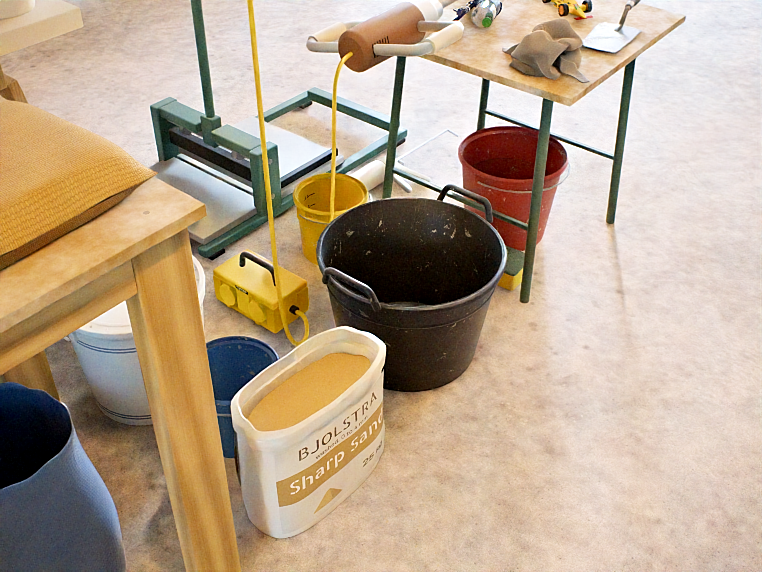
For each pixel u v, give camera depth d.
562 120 2.935
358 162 2.656
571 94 1.763
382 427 1.706
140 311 1.099
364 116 2.842
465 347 1.890
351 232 2.011
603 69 1.857
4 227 0.938
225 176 2.522
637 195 2.572
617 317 2.137
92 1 3.755
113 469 1.757
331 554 1.605
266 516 1.582
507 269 2.196
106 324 1.676
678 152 2.772
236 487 1.723
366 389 1.564
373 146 2.709
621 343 2.063
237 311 2.145
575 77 1.805
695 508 1.691
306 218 2.179
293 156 2.614
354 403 1.556
